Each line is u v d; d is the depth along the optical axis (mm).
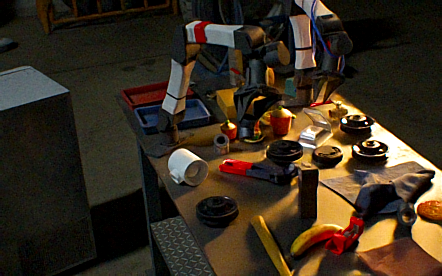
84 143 4589
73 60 6076
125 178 4134
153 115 2741
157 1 7625
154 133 2603
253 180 2247
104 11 7113
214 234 1985
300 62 2667
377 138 2462
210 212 2031
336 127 2560
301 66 2666
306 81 2680
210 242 1951
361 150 2312
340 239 1854
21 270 3221
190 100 2772
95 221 3730
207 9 5131
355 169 2273
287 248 1904
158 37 6518
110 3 7104
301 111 2704
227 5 5095
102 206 3864
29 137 3007
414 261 1811
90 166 4295
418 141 4340
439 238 1905
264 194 2165
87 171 4239
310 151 2403
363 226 1901
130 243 3527
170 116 2405
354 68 5518
